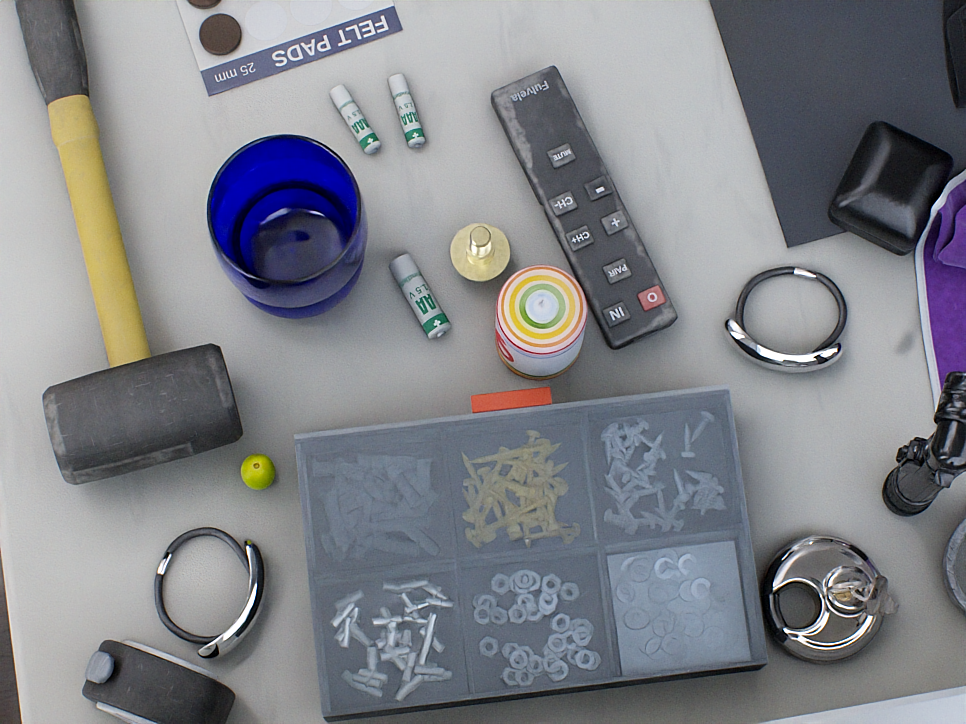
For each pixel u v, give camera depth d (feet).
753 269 4.246
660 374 4.200
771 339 4.216
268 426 4.174
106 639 4.085
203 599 4.102
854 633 4.029
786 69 4.324
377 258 4.247
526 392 4.057
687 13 4.360
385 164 4.288
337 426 4.175
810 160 4.283
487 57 4.338
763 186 4.283
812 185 4.272
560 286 3.988
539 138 4.233
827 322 4.224
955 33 4.296
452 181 4.282
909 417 4.184
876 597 3.992
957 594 4.039
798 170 4.278
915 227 4.141
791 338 4.217
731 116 4.314
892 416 4.184
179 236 4.255
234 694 4.029
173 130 4.302
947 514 4.144
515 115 4.243
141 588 4.106
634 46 4.344
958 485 4.156
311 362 4.201
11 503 4.139
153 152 4.292
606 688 4.062
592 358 4.206
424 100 4.318
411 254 4.249
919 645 4.090
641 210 4.271
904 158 4.145
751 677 4.075
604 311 4.151
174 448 4.026
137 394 3.995
